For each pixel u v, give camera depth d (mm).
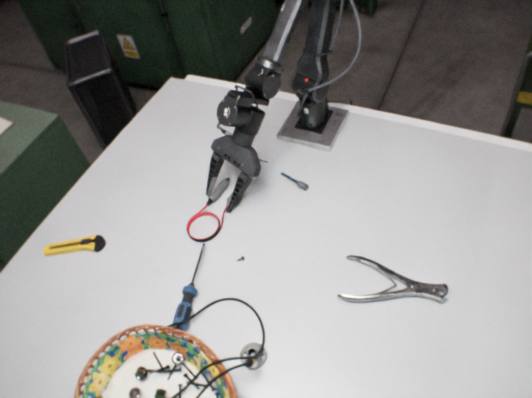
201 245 992
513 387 722
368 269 906
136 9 2376
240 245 980
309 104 1099
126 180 1151
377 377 766
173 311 895
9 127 1445
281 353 815
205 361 767
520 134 2297
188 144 1211
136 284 945
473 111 2449
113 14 2477
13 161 1332
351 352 801
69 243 1022
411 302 849
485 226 937
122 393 781
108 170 1183
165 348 826
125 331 792
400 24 3101
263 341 825
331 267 920
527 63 1743
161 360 815
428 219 966
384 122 1178
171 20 2474
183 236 1014
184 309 863
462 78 2644
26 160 1378
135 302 917
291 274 920
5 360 858
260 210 1036
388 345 801
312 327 841
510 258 881
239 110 900
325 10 960
